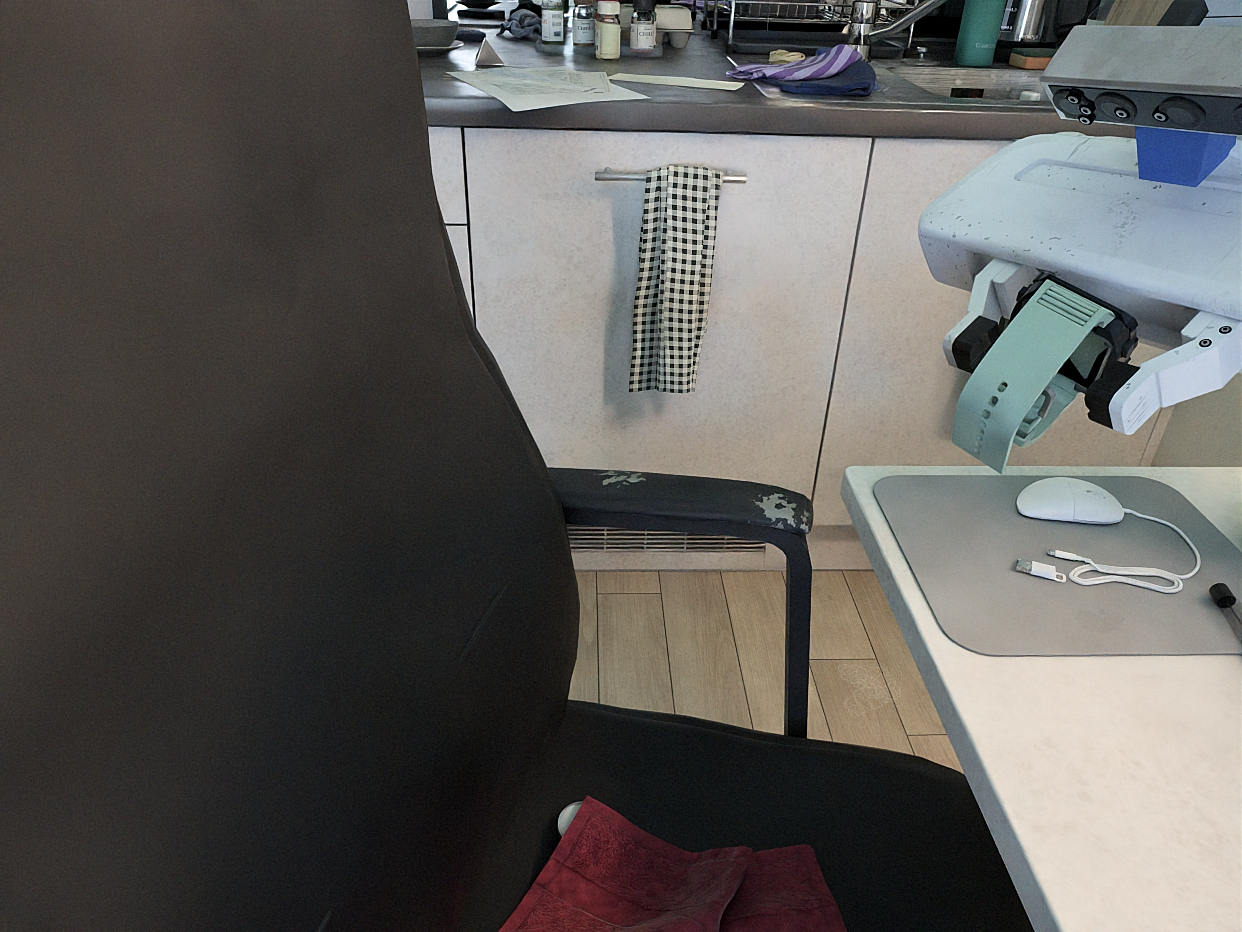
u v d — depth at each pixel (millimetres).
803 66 1439
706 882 655
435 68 1437
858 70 1414
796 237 1372
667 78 1419
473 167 1295
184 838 354
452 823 547
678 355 1375
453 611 573
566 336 1442
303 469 463
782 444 1569
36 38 326
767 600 1713
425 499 569
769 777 754
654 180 1269
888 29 1594
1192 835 442
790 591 756
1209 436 1480
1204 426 1492
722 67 1551
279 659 416
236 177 420
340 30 483
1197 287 305
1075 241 346
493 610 619
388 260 548
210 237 406
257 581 420
